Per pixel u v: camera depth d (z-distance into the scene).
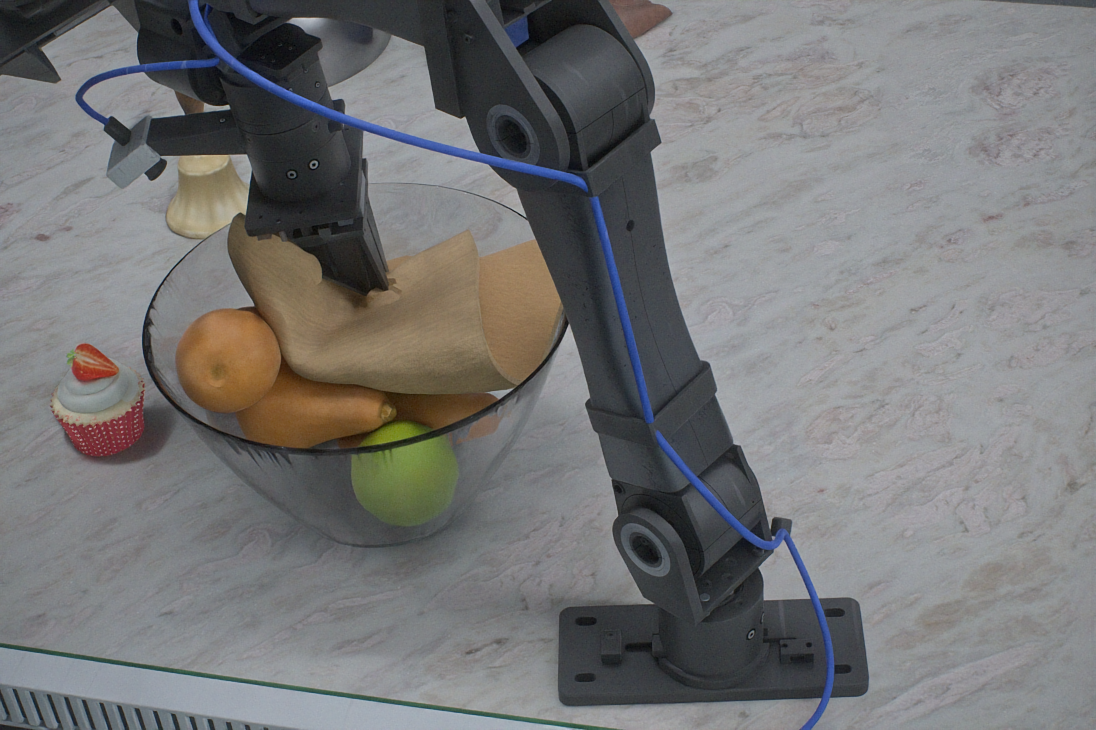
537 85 0.966
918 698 1.155
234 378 1.216
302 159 1.197
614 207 1.016
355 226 1.213
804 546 1.262
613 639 1.186
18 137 1.734
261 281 1.249
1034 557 1.238
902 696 1.158
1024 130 1.621
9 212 1.640
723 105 1.683
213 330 1.218
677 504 1.088
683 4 1.827
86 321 1.511
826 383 1.387
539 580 1.257
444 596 1.252
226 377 1.217
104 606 1.267
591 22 1.011
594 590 1.246
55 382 1.454
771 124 1.655
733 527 1.069
